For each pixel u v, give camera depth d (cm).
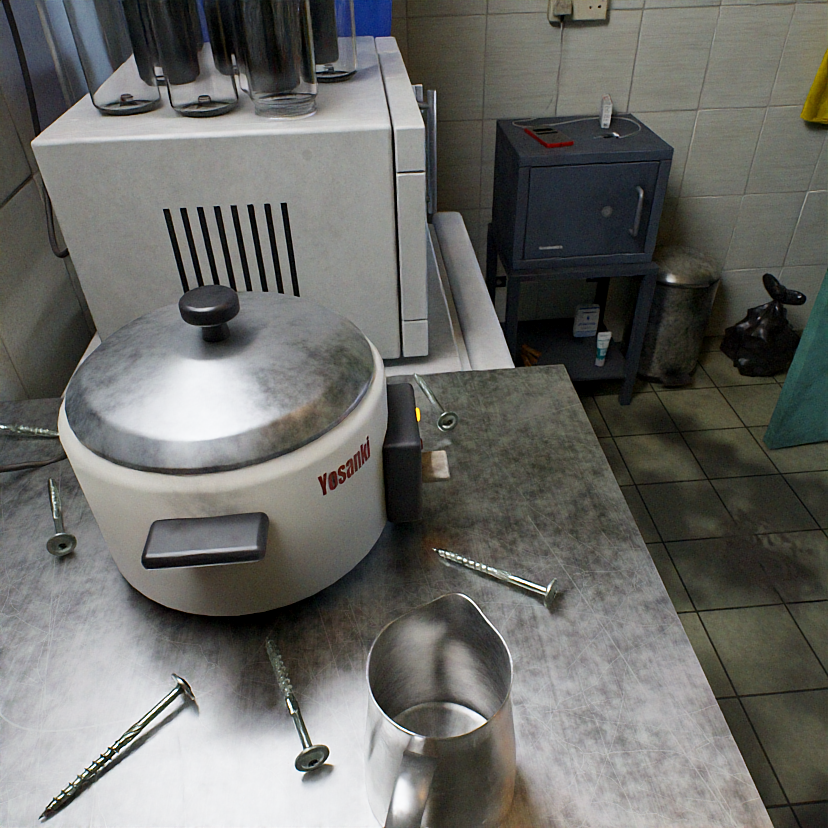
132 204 65.2
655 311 204.8
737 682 137.5
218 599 45.7
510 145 172.8
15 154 79.5
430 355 81.4
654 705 42.5
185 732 41.7
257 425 40.7
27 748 41.2
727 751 40.2
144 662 45.6
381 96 71.1
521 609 48.2
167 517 41.0
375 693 37.0
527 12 174.0
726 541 166.4
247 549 38.9
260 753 40.6
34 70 85.6
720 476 184.3
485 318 88.8
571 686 43.6
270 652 45.3
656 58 183.2
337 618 48.0
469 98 185.3
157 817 38.0
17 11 82.3
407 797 29.2
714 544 165.7
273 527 42.7
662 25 178.4
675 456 191.0
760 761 125.2
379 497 50.2
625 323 219.9
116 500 41.5
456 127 189.6
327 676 44.5
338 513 45.6
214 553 38.8
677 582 157.1
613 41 179.7
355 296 73.2
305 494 42.6
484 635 35.4
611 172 168.1
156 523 40.5
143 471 40.2
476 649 36.9
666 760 39.8
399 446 48.5
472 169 197.1
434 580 50.4
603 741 40.8
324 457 42.1
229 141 62.5
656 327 207.3
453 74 181.3
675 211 210.6
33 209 82.9
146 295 71.0
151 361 44.5
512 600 48.9
